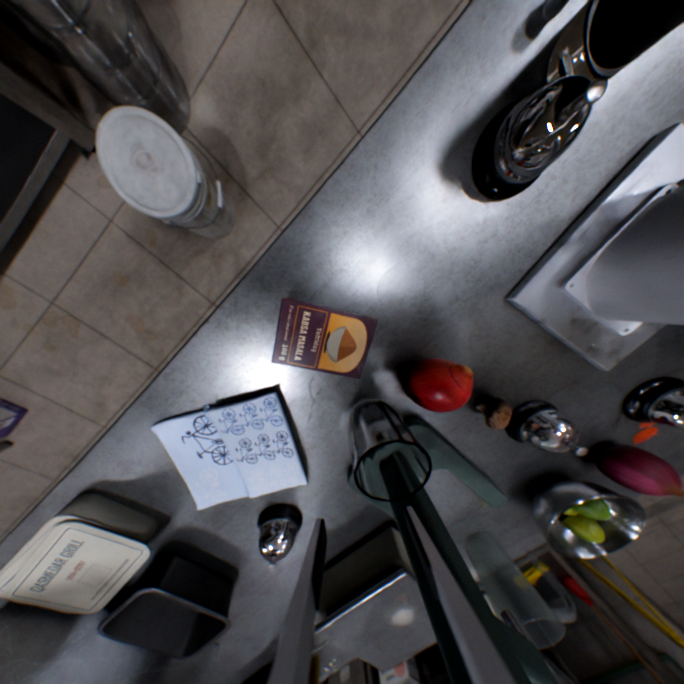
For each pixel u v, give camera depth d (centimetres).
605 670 148.9
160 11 76.1
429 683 175.0
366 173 20.1
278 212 95.5
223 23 77.5
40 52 76.6
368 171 20.1
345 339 21.9
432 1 79.3
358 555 35.2
